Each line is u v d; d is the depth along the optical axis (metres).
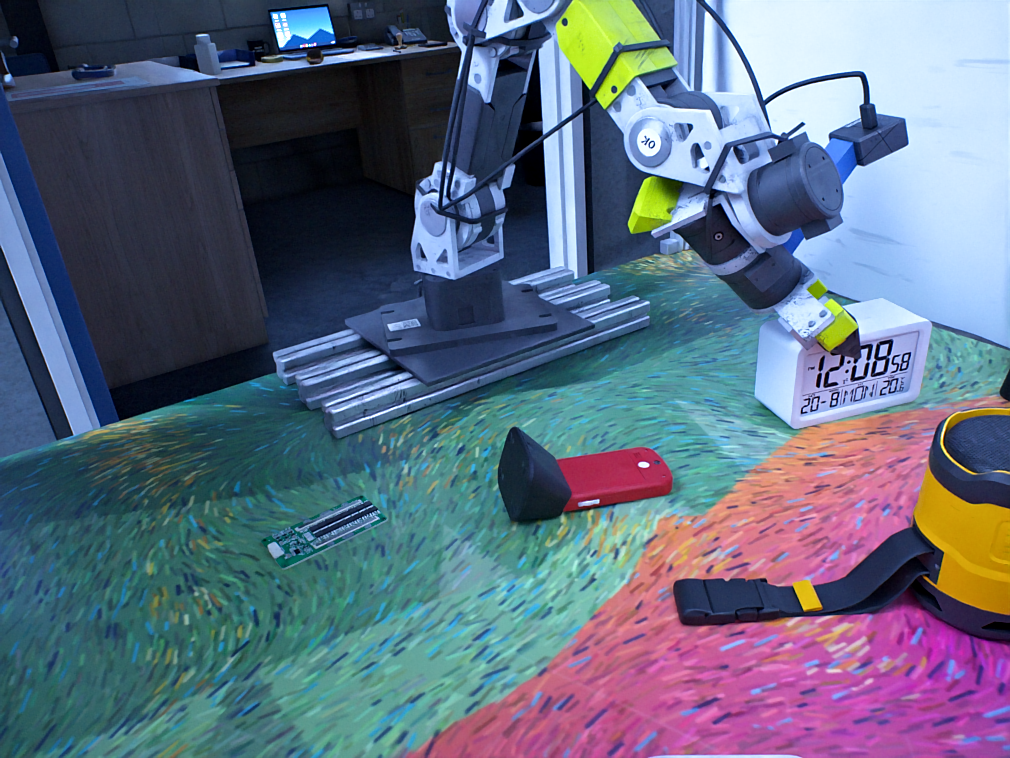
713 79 1.036
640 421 0.745
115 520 0.668
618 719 0.458
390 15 4.578
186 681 0.507
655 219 0.630
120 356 2.516
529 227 3.728
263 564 0.603
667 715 0.457
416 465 0.708
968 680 0.463
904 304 0.906
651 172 0.619
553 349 0.868
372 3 4.459
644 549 0.586
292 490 0.688
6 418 1.284
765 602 0.516
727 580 0.551
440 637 0.524
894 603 0.520
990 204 0.796
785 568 0.557
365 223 3.997
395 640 0.525
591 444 0.716
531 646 0.511
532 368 0.859
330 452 0.738
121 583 0.596
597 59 0.618
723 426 0.726
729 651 0.495
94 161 2.287
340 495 0.676
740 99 0.625
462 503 0.653
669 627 0.517
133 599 0.580
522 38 0.680
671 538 0.594
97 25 3.837
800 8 0.894
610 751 0.440
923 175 0.840
